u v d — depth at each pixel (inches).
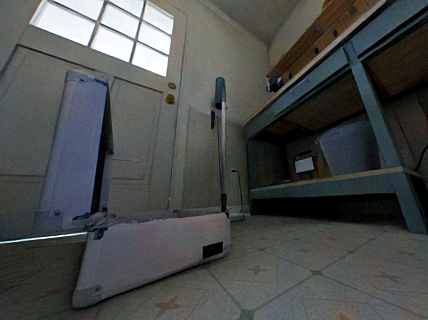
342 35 25.96
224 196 35.19
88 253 7.53
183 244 10.63
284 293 7.53
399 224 22.43
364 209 37.64
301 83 31.65
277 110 39.20
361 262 10.54
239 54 68.30
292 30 69.21
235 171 47.25
